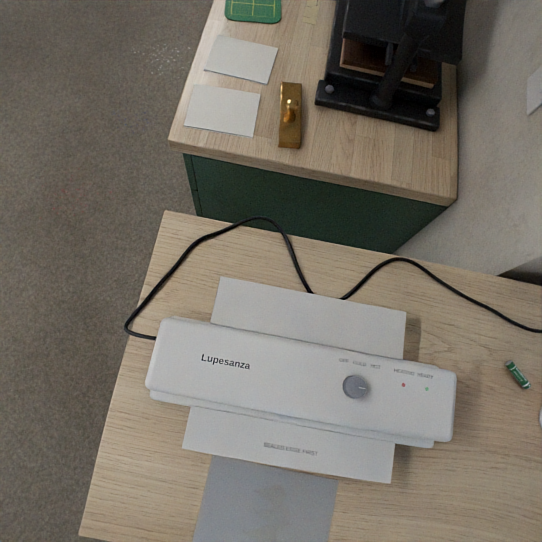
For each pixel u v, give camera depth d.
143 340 0.464
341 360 0.402
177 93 1.610
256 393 0.386
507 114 0.612
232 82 0.772
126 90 1.596
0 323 1.298
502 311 0.510
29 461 1.187
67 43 1.646
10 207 1.416
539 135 0.525
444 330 0.497
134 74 1.623
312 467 0.408
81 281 1.361
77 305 1.337
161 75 1.630
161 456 0.431
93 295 1.351
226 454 0.405
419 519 0.431
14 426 1.212
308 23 0.836
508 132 0.601
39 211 1.421
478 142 0.695
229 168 0.783
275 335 0.444
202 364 0.390
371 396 0.394
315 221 0.945
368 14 0.666
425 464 0.449
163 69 1.640
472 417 0.468
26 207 1.421
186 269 0.493
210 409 0.417
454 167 0.758
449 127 0.785
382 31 0.657
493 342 0.497
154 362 0.388
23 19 1.659
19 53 1.611
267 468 0.435
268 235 0.514
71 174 1.471
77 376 1.273
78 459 1.202
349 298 0.499
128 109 1.571
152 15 1.726
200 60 0.783
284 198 0.861
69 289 1.350
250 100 0.759
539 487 0.451
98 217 1.432
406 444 0.424
